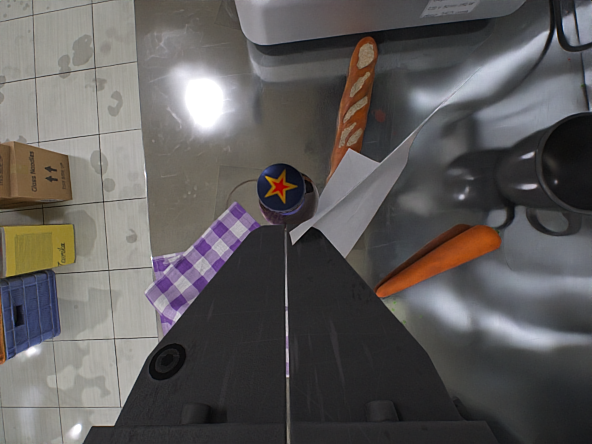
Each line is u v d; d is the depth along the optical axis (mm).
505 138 324
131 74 1272
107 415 1264
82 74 1293
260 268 78
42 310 1213
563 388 315
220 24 354
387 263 334
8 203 1159
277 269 78
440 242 329
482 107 326
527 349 319
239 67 351
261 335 58
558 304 317
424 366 51
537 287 319
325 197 309
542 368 317
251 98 349
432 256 310
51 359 1290
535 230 320
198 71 356
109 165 1276
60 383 1285
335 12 280
